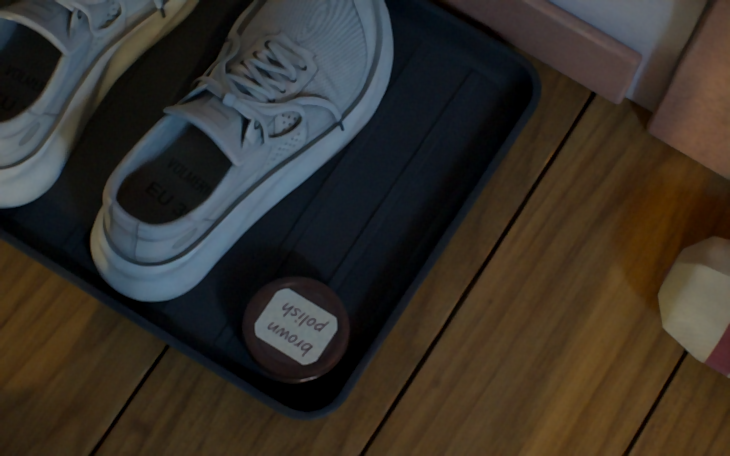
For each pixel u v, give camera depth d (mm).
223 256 1196
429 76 1248
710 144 1207
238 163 1116
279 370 1144
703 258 1154
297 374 1144
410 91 1243
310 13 1190
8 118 1178
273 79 1147
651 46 1175
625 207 1230
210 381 1173
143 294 1168
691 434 1178
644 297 1209
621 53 1189
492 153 1225
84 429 1158
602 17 1179
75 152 1215
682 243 1224
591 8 1177
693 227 1228
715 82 1130
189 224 1111
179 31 1250
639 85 1232
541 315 1201
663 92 1193
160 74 1238
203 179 1171
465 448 1168
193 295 1186
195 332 1177
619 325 1201
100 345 1177
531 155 1239
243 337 1152
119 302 1171
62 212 1200
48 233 1195
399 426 1170
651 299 1209
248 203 1168
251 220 1196
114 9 1180
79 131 1212
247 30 1196
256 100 1129
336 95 1180
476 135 1235
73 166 1212
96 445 1160
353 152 1224
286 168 1181
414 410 1174
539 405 1180
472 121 1238
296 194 1213
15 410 1160
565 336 1197
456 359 1187
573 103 1254
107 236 1147
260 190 1172
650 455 1172
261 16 1201
